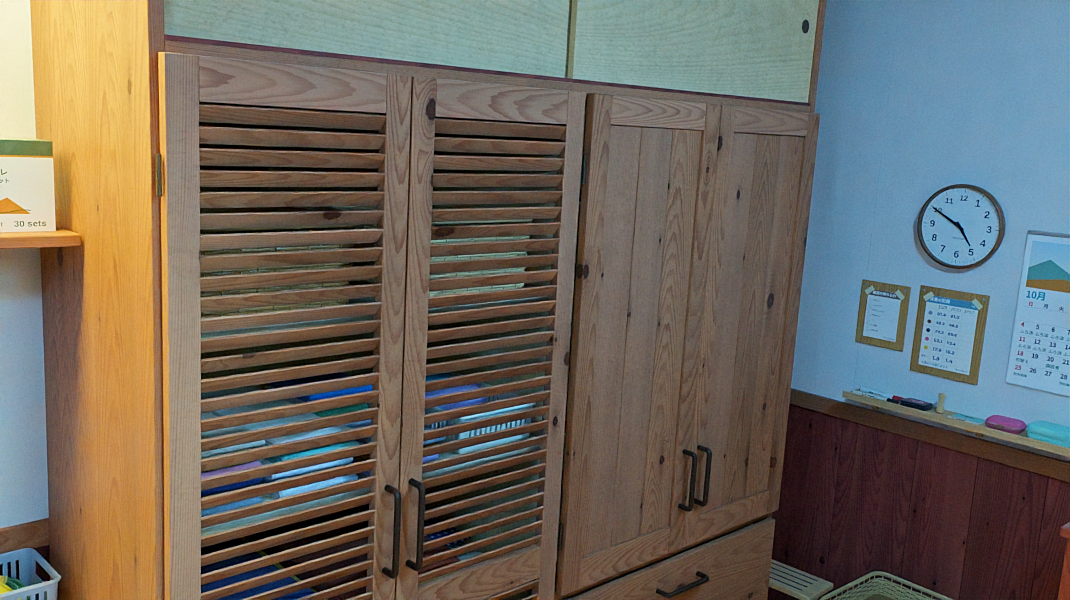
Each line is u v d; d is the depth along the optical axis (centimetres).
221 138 144.8
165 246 141.3
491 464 192.7
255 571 188.3
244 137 146.9
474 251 181.9
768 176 242.1
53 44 165.6
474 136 219.8
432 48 173.3
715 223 229.4
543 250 206.1
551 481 205.5
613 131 201.4
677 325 227.2
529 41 188.4
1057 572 265.9
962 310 278.7
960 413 282.3
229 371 209.1
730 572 260.1
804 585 297.2
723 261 235.3
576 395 206.3
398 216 167.4
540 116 186.0
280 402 193.4
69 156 164.6
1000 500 275.3
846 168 302.2
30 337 183.8
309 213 155.6
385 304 168.7
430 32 172.4
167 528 149.2
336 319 168.9
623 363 216.2
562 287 197.9
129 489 156.5
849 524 310.6
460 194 176.1
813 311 314.6
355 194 161.0
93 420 166.5
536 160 187.3
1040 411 266.2
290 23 154.1
